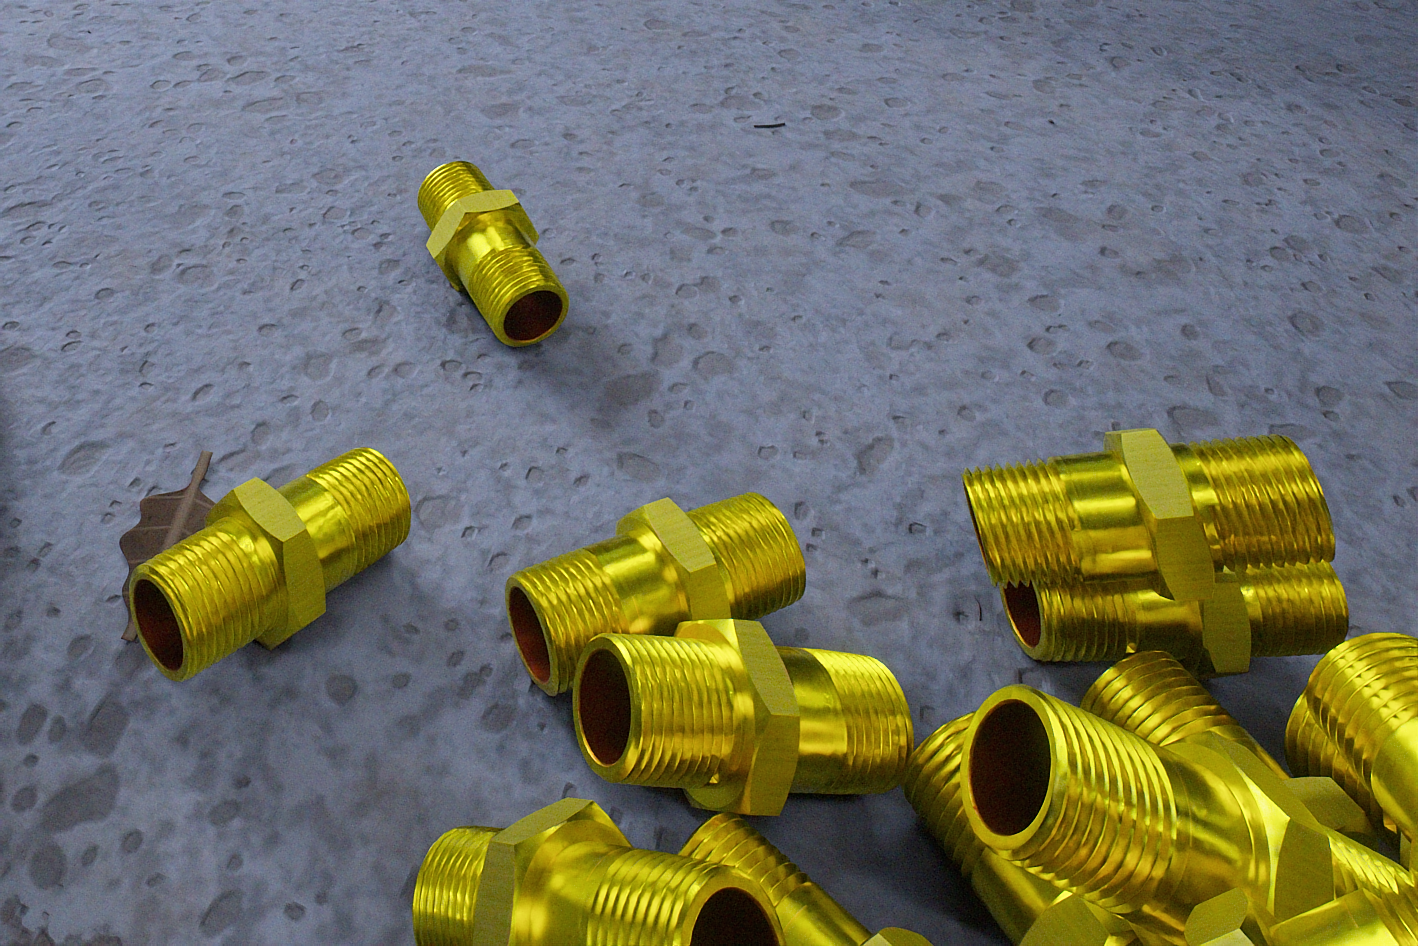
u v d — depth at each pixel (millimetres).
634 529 228
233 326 306
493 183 368
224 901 187
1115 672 206
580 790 204
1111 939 163
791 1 496
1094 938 164
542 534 251
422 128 396
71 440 270
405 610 234
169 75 422
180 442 271
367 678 221
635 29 467
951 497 264
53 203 352
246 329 305
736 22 476
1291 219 365
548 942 154
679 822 200
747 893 148
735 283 328
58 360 293
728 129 402
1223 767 157
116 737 210
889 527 256
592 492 262
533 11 479
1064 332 315
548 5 484
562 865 160
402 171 373
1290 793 155
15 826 196
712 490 263
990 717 165
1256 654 221
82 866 191
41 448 268
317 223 347
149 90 413
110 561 242
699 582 213
